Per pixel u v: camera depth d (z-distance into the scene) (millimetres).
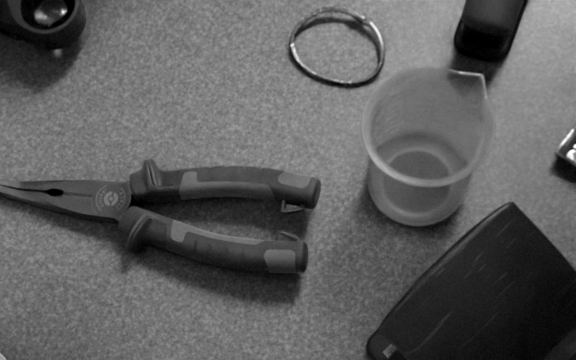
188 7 795
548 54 749
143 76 786
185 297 739
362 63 766
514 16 716
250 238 743
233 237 720
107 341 738
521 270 647
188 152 766
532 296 648
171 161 766
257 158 758
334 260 732
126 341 736
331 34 775
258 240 715
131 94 783
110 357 735
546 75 745
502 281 646
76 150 778
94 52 796
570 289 653
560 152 718
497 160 734
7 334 749
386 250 729
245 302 732
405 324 642
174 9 797
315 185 716
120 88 786
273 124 763
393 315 642
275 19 784
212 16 791
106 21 801
